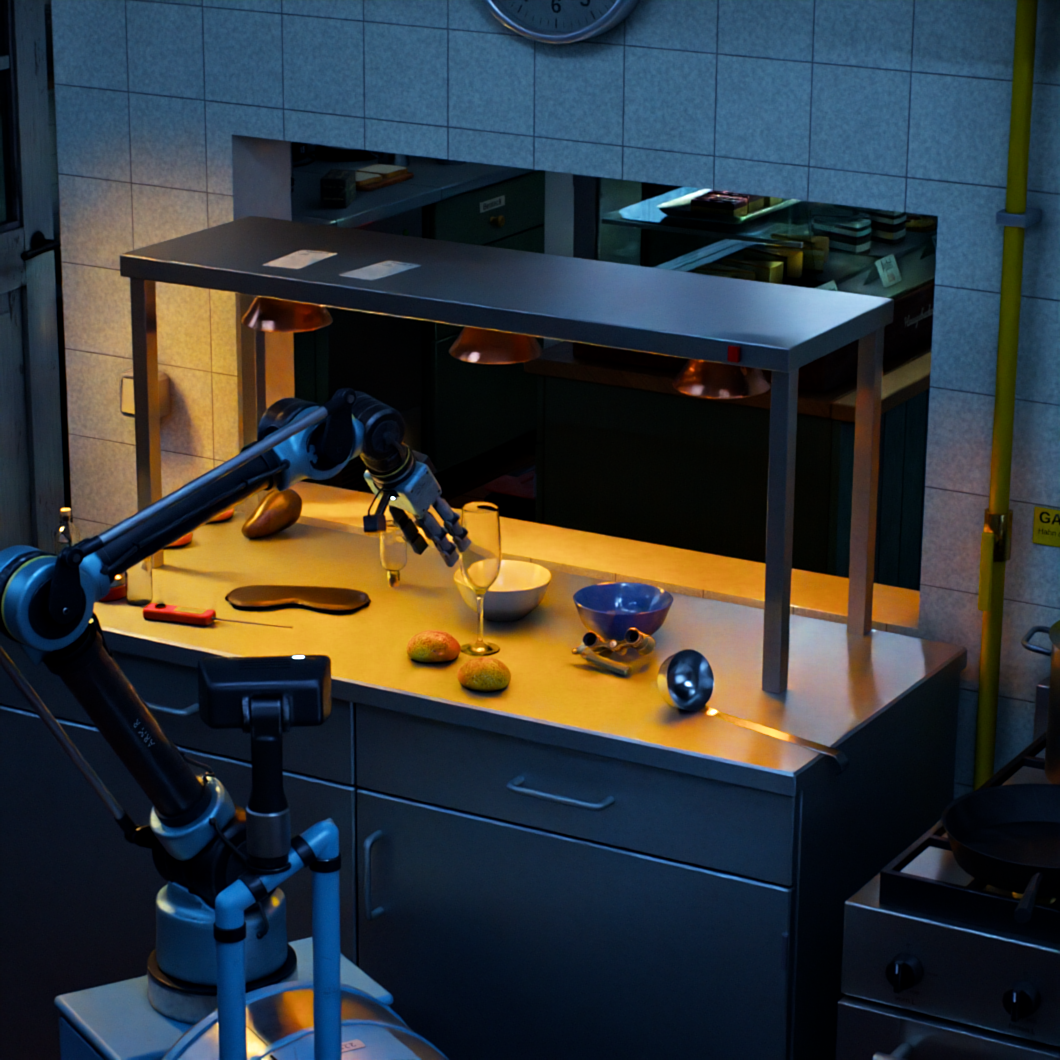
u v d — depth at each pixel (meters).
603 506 6.275
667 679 4.197
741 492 6.105
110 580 3.830
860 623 4.464
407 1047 3.869
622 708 4.178
